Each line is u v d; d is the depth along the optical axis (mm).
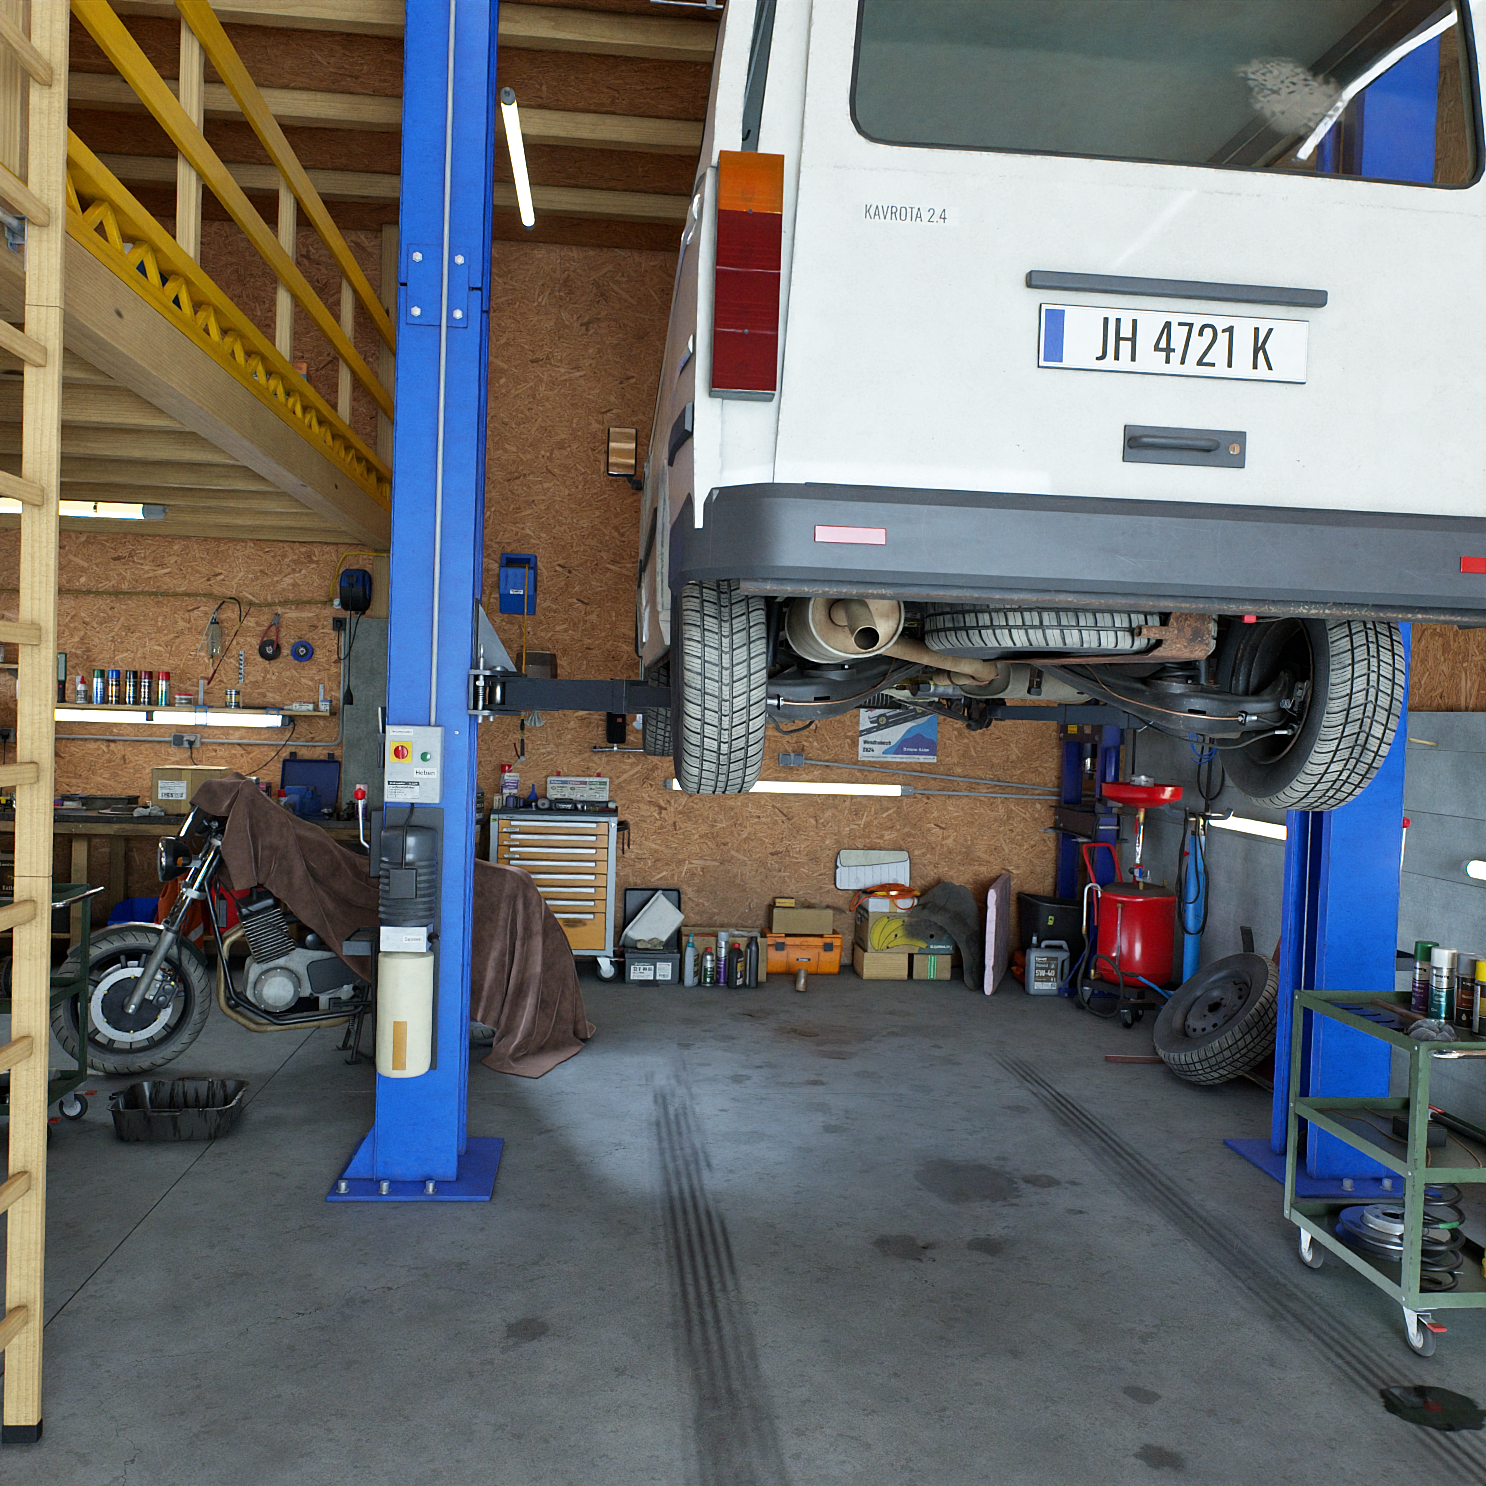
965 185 2420
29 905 2637
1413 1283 3256
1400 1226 3590
